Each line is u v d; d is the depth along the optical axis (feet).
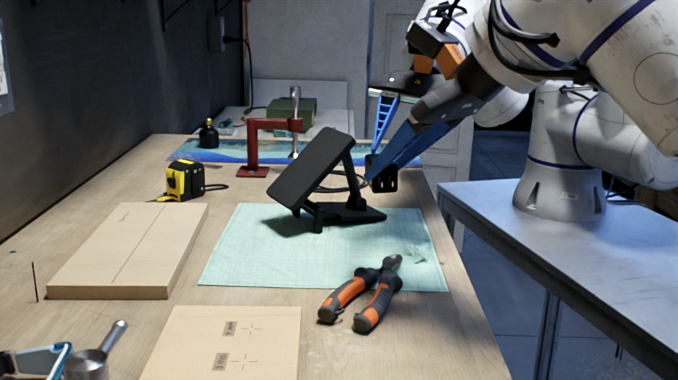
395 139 2.233
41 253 2.804
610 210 4.554
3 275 2.583
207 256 2.818
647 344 2.914
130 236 2.858
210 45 7.245
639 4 1.697
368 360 2.053
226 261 2.757
